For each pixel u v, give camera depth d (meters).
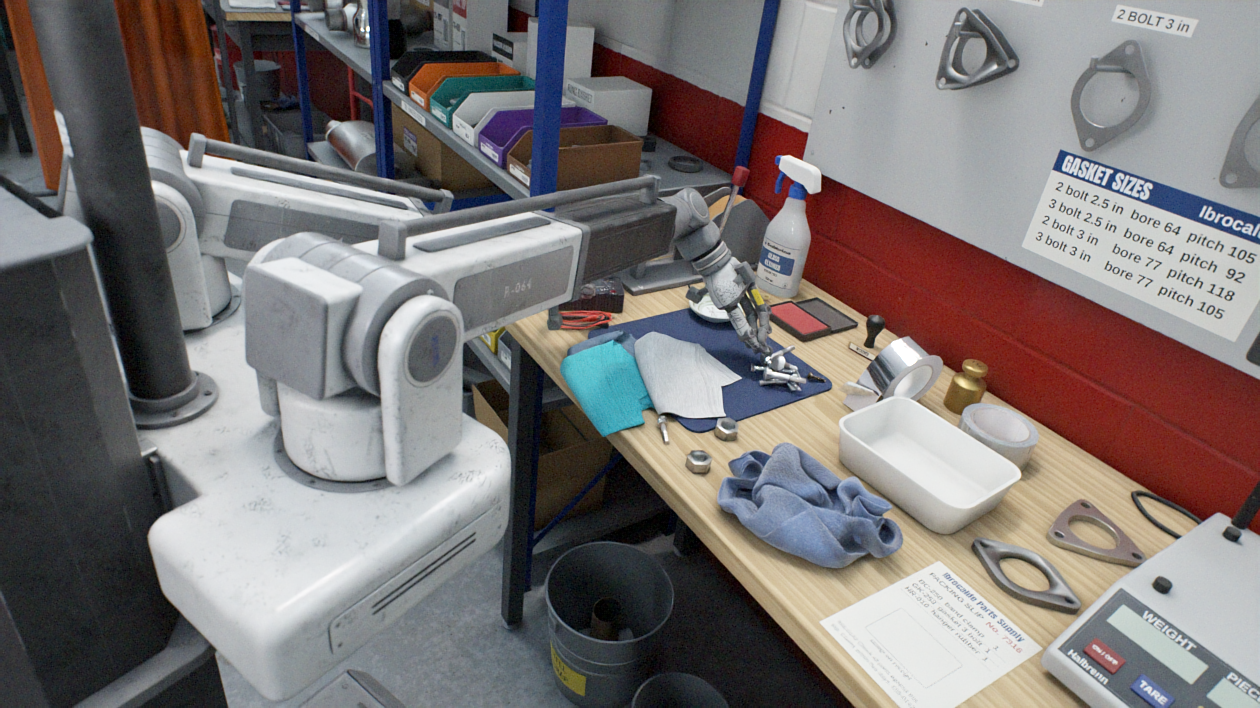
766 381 1.231
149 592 0.668
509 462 0.727
